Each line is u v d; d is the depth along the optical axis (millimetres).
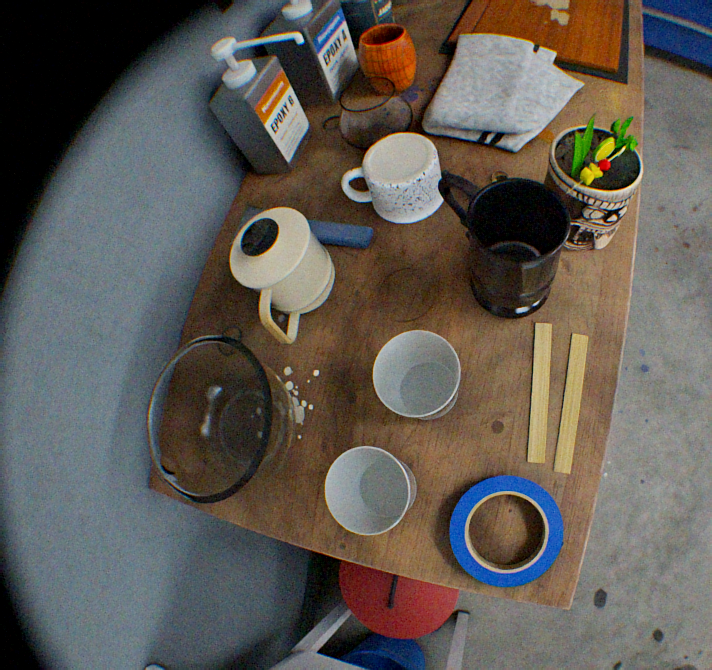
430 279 496
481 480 473
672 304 1367
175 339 488
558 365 485
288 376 487
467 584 462
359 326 491
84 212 266
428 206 489
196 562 615
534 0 540
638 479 1312
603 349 486
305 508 472
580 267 496
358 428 480
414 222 504
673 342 1354
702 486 1307
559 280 495
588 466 474
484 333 489
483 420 480
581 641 1264
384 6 466
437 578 463
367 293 495
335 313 493
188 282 483
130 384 416
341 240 488
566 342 487
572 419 477
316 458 477
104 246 313
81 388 332
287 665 672
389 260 499
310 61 427
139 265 380
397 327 491
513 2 539
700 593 1272
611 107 524
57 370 290
